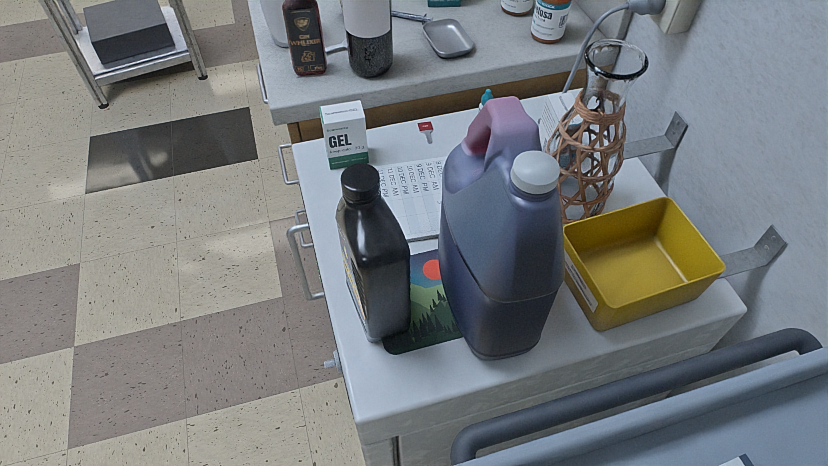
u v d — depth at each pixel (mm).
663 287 755
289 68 949
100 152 2089
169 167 2044
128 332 1646
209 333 1647
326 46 986
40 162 2057
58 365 1582
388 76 937
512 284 543
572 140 715
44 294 1721
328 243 799
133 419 1493
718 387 438
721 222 857
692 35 826
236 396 1534
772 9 682
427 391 670
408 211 824
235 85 2324
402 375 682
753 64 730
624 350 717
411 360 694
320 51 901
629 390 551
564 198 778
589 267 773
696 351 818
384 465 812
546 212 491
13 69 2387
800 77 667
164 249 1826
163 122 2188
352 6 828
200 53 2454
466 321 654
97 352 1607
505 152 513
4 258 1800
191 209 1927
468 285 603
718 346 928
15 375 1562
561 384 752
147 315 1681
